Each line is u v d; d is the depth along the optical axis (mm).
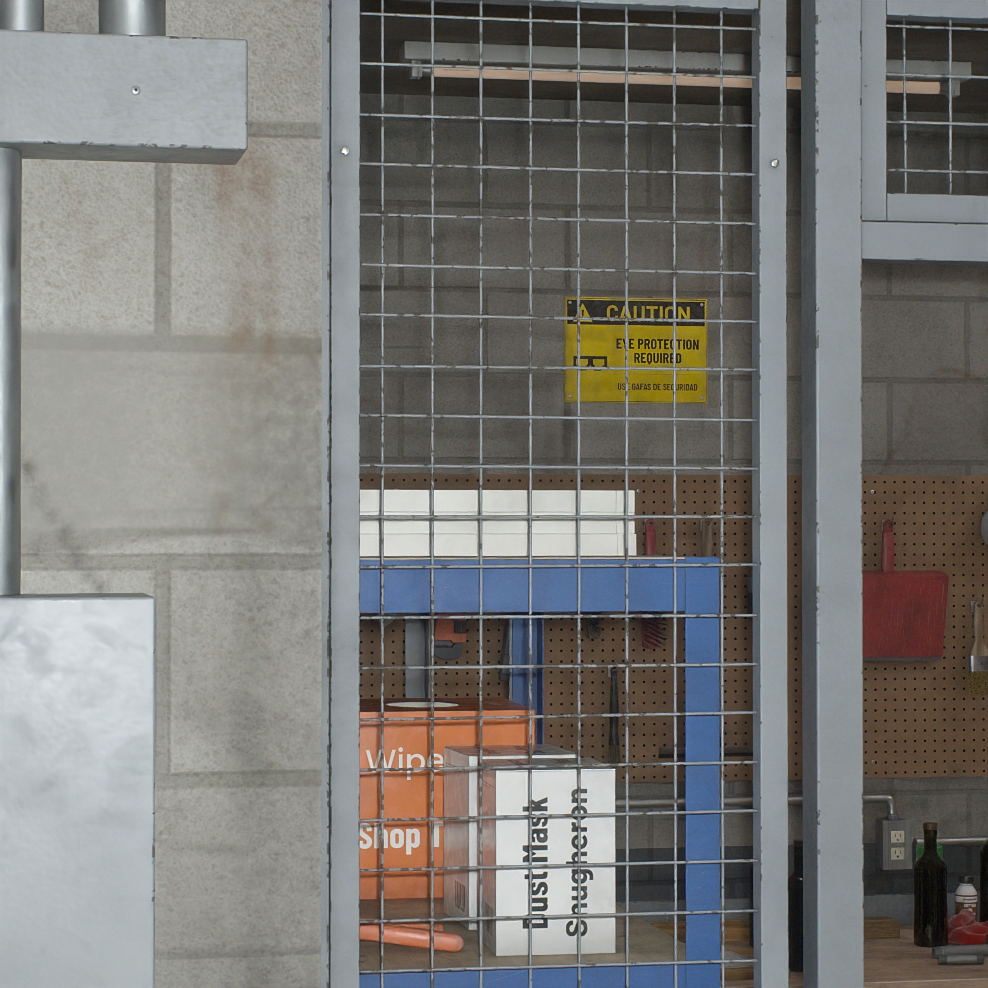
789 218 6279
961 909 6219
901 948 5932
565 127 6171
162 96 2293
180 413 2391
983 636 6337
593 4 2645
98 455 2375
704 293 6233
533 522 2930
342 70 2585
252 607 2402
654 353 6204
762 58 2672
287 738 2406
